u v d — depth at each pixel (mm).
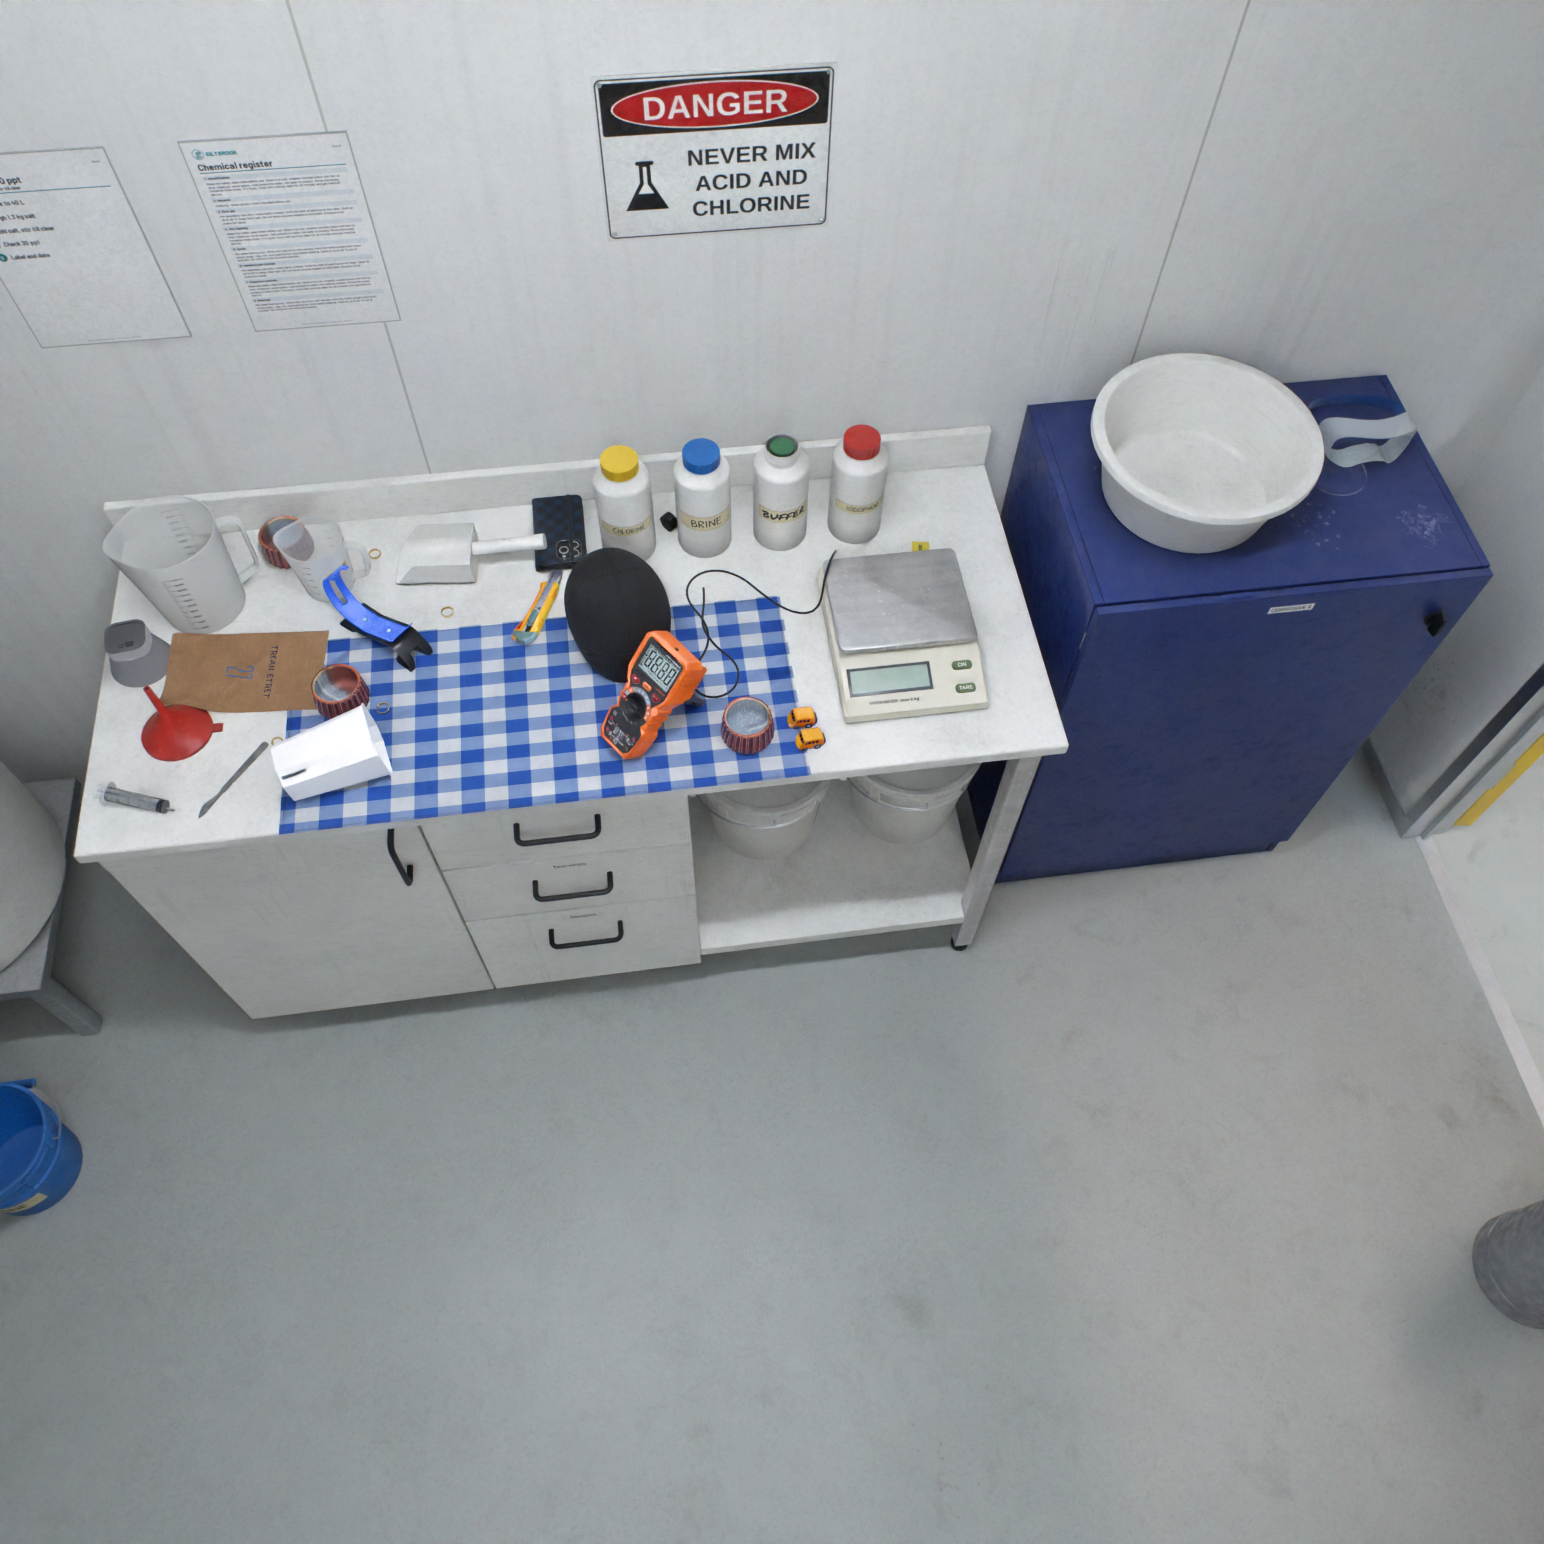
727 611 2107
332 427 2037
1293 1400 2320
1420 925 2812
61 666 2442
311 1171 2490
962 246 1911
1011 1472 2251
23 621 2320
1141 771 2439
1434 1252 2457
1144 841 2714
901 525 2214
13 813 2301
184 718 1935
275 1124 2535
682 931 2458
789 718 1982
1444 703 2709
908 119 1723
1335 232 1985
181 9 1478
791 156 1742
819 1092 2591
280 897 2112
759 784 1956
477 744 1965
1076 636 2082
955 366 2112
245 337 1871
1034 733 1999
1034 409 2198
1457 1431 2300
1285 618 2057
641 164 1721
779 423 2166
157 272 1757
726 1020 2665
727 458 2189
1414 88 1790
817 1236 2448
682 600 2119
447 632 2073
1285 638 2108
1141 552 2037
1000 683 2046
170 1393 2287
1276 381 2052
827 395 2127
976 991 2710
